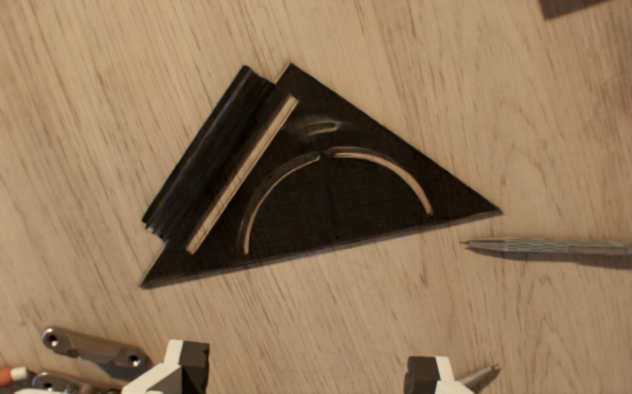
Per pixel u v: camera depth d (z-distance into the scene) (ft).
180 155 1.387
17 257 1.405
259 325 1.504
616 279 1.576
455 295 1.536
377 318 1.530
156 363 1.503
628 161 1.498
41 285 1.427
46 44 1.298
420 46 1.380
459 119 1.429
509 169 1.471
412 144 1.432
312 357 1.539
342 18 1.349
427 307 1.537
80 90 1.330
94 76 1.326
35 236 1.397
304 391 1.560
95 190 1.386
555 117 1.451
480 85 1.414
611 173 1.501
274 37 1.345
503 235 1.510
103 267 1.431
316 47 1.359
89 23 1.298
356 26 1.356
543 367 1.617
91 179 1.379
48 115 1.336
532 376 1.620
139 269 1.441
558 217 1.514
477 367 1.595
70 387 1.458
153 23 1.312
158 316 1.473
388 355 1.559
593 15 1.399
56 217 1.392
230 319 1.493
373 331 1.538
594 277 1.567
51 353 1.471
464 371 1.593
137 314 1.467
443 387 0.861
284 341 1.521
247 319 1.497
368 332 1.537
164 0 1.302
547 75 1.424
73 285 1.435
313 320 1.514
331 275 1.491
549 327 1.588
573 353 1.617
